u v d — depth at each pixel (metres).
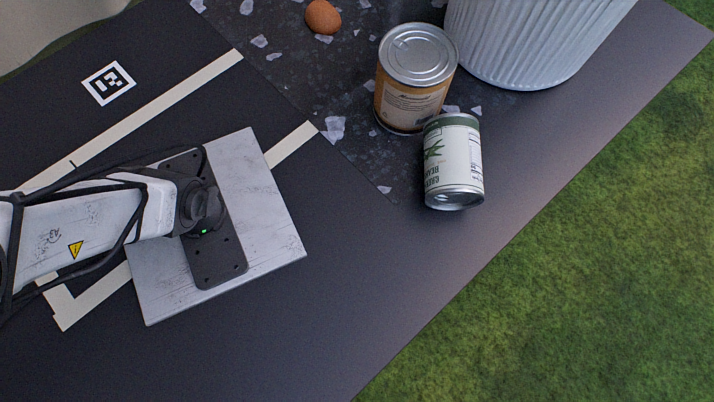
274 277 0.547
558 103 0.644
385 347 0.514
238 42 0.688
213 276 0.528
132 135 0.626
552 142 0.619
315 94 0.650
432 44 0.538
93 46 0.688
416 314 0.529
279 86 0.656
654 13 0.709
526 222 0.573
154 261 0.546
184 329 0.523
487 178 0.598
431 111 0.573
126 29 0.701
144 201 0.351
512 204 0.583
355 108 0.640
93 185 0.334
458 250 0.559
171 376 0.503
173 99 0.649
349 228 0.571
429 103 0.550
